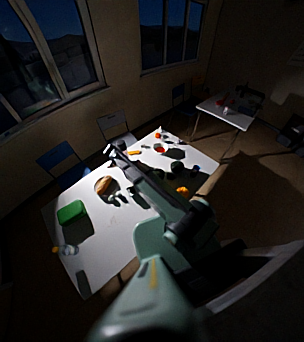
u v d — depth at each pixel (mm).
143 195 467
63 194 964
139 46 1447
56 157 1258
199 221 337
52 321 862
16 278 1054
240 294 165
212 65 2697
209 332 134
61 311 911
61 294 1012
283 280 161
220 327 136
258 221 1407
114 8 960
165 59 1891
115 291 1075
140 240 474
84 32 984
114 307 82
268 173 1826
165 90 2357
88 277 630
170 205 390
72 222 808
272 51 1682
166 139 1300
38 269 1145
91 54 1164
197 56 2339
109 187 986
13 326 859
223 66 2530
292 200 1509
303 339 131
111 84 1565
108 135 2088
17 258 1187
